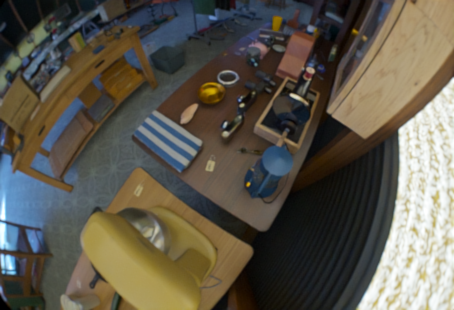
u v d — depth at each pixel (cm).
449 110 9.0
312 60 58.0
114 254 21.4
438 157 11.0
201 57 211.1
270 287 41.4
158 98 176.5
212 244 51.3
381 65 14.8
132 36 112.5
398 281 8.4
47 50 165.1
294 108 48.4
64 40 236.0
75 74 81.4
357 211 29.0
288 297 29.8
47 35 165.2
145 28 254.6
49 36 174.3
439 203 8.4
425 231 8.8
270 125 67.0
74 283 35.6
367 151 36.5
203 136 71.6
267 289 42.7
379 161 29.6
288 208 85.9
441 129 11.1
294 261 42.1
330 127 90.1
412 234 11.2
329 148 47.7
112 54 106.2
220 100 75.7
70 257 91.3
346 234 28.4
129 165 141.1
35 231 81.4
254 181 57.5
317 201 54.8
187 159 63.2
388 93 16.9
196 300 21.0
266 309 32.7
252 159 67.6
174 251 48.4
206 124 74.3
